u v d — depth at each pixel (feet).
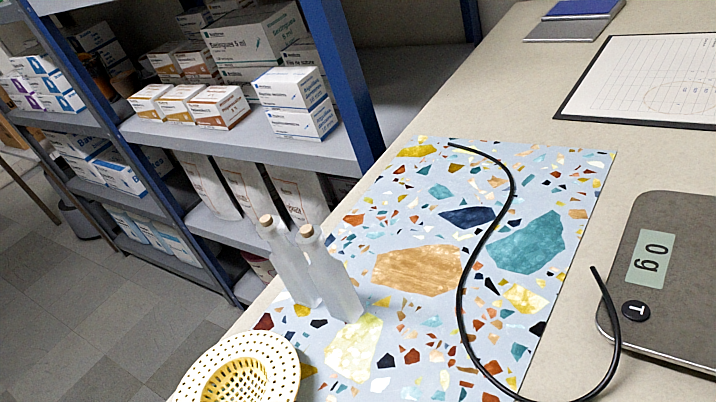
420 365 1.218
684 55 1.920
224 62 3.608
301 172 3.509
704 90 1.709
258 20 3.169
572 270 1.306
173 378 5.366
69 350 6.297
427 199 1.728
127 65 5.407
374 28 3.796
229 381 1.323
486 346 1.203
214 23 3.532
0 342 6.908
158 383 5.377
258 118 3.485
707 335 1.006
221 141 3.369
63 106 5.149
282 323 1.476
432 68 3.232
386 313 1.382
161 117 4.014
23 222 9.936
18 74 5.502
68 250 8.412
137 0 5.371
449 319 1.299
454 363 1.194
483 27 3.277
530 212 1.519
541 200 1.545
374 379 1.228
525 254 1.393
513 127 1.923
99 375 5.764
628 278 1.166
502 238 1.469
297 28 3.360
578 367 1.096
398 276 1.480
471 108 2.140
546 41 2.407
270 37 3.183
